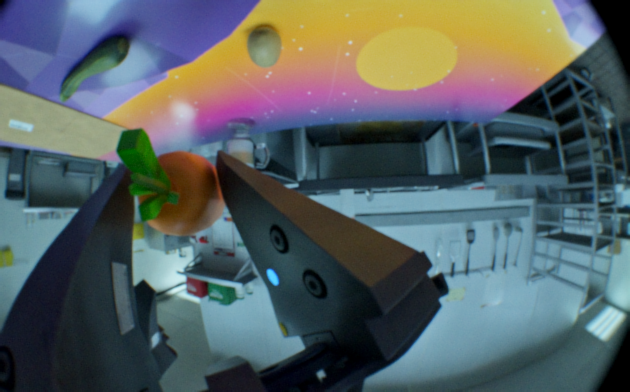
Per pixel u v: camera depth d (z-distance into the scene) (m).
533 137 0.561
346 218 0.052
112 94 0.225
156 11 0.112
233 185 0.068
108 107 0.257
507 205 0.953
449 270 1.101
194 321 2.686
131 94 0.247
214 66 0.237
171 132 0.456
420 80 0.264
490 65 0.166
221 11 0.141
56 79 0.114
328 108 0.403
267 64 0.193
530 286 0.815
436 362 1.063
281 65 0.255
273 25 0.173
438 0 0.101
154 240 3.111
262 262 0.067
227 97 0.334
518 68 0.137
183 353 1.847
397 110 0.391
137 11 0.100
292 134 1.335
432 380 1.049
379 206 1.266
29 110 0.116
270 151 0.975
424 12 0.125
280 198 0.054
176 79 0.247
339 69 0.265
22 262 0.796
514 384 0.559
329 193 1.173
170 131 0.448
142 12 0.105
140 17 0.110
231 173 0.066
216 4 0.129
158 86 0.252
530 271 0.799
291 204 0.053
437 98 0.310
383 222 1.240
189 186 0.068
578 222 0.569
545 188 0.551
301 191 0.889
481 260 1.019
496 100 0.249
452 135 0.721
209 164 0.084
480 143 0.840
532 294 0.794
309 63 0.252
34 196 1.101
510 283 0.906
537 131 0.546
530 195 0.600
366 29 0.174
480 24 0.105
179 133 0.472
